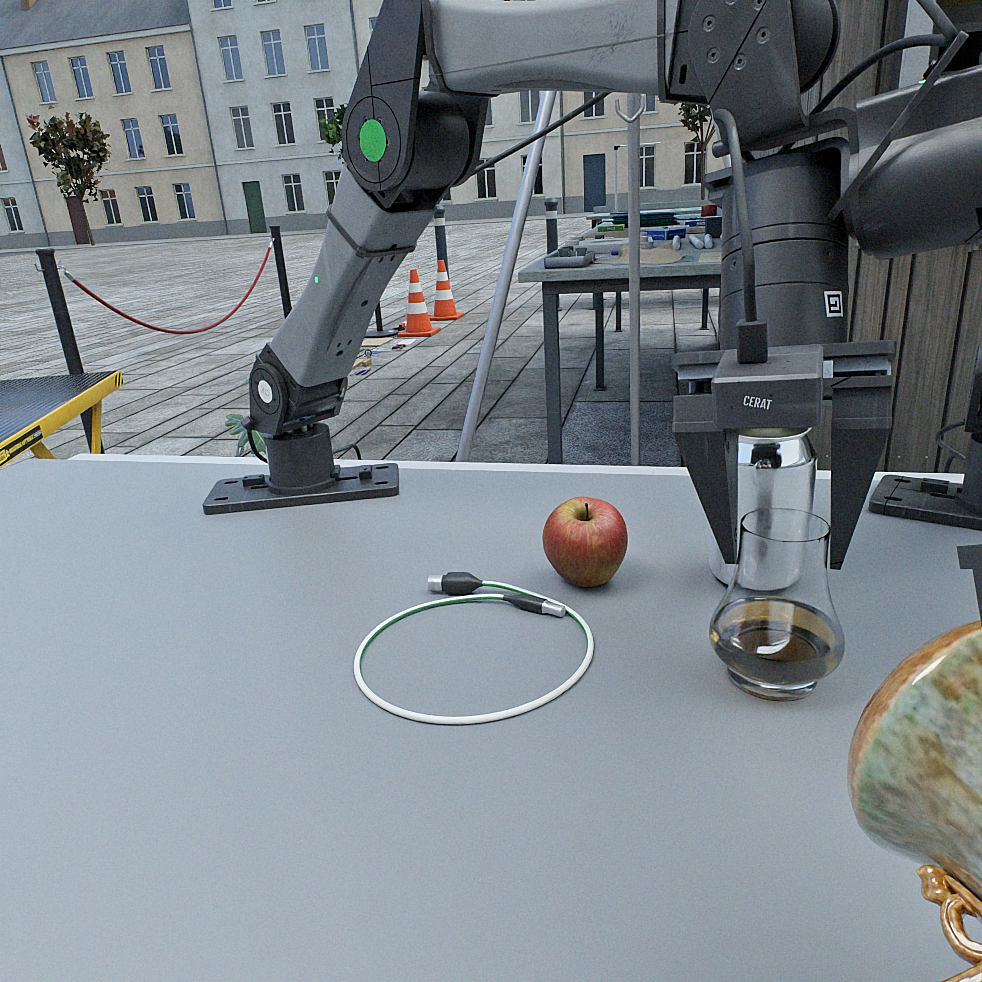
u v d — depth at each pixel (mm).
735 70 356
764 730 392
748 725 396
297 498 730
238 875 327
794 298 364
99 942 301
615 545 518
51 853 345
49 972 290
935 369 1947
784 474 479
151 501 772
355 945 293
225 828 353
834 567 398
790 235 365
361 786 373
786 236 366
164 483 822
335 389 713
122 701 452
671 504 678
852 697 412
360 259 570
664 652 463
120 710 444
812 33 352
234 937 299
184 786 381
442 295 6601
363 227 551
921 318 1911
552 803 354
